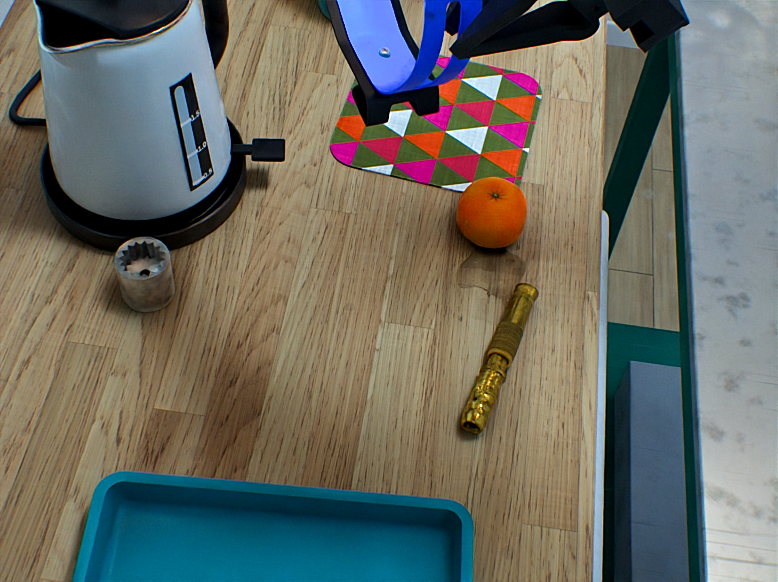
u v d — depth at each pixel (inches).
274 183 39.36
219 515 31.50
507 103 42.38
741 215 40.08
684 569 55.77
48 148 38.54
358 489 32.42
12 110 40.31
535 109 42.28
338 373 34.77
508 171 40.26
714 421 34.80
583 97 42.98
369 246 37.90
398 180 39.80
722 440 34.40
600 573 33.73
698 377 35.75
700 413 34.94
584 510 32.46
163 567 30.52
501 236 37.05
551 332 36.21
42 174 37.77
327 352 35.21
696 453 34.44
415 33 44.63
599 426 36.70
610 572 59.63
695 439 34.78
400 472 32.83
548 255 38.14
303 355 35.09
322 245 37.80
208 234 37.79
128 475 30.96
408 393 34.48
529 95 42.72
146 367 34.47
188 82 33.51
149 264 35.66
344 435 33.46
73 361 34.44
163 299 35.54
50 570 30.40
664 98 53.10
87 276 36.42
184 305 35.96
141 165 34.58
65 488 31.88
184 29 32.41
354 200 39.11
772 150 42.17
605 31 45.42
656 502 57.91
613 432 64.85
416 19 45.15
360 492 31.08
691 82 44.19
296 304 36.26
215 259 37.16
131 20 31.20
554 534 31.94
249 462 32.73
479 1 22.93
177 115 33.87
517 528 31.99
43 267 36.53
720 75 44.55
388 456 33.13
